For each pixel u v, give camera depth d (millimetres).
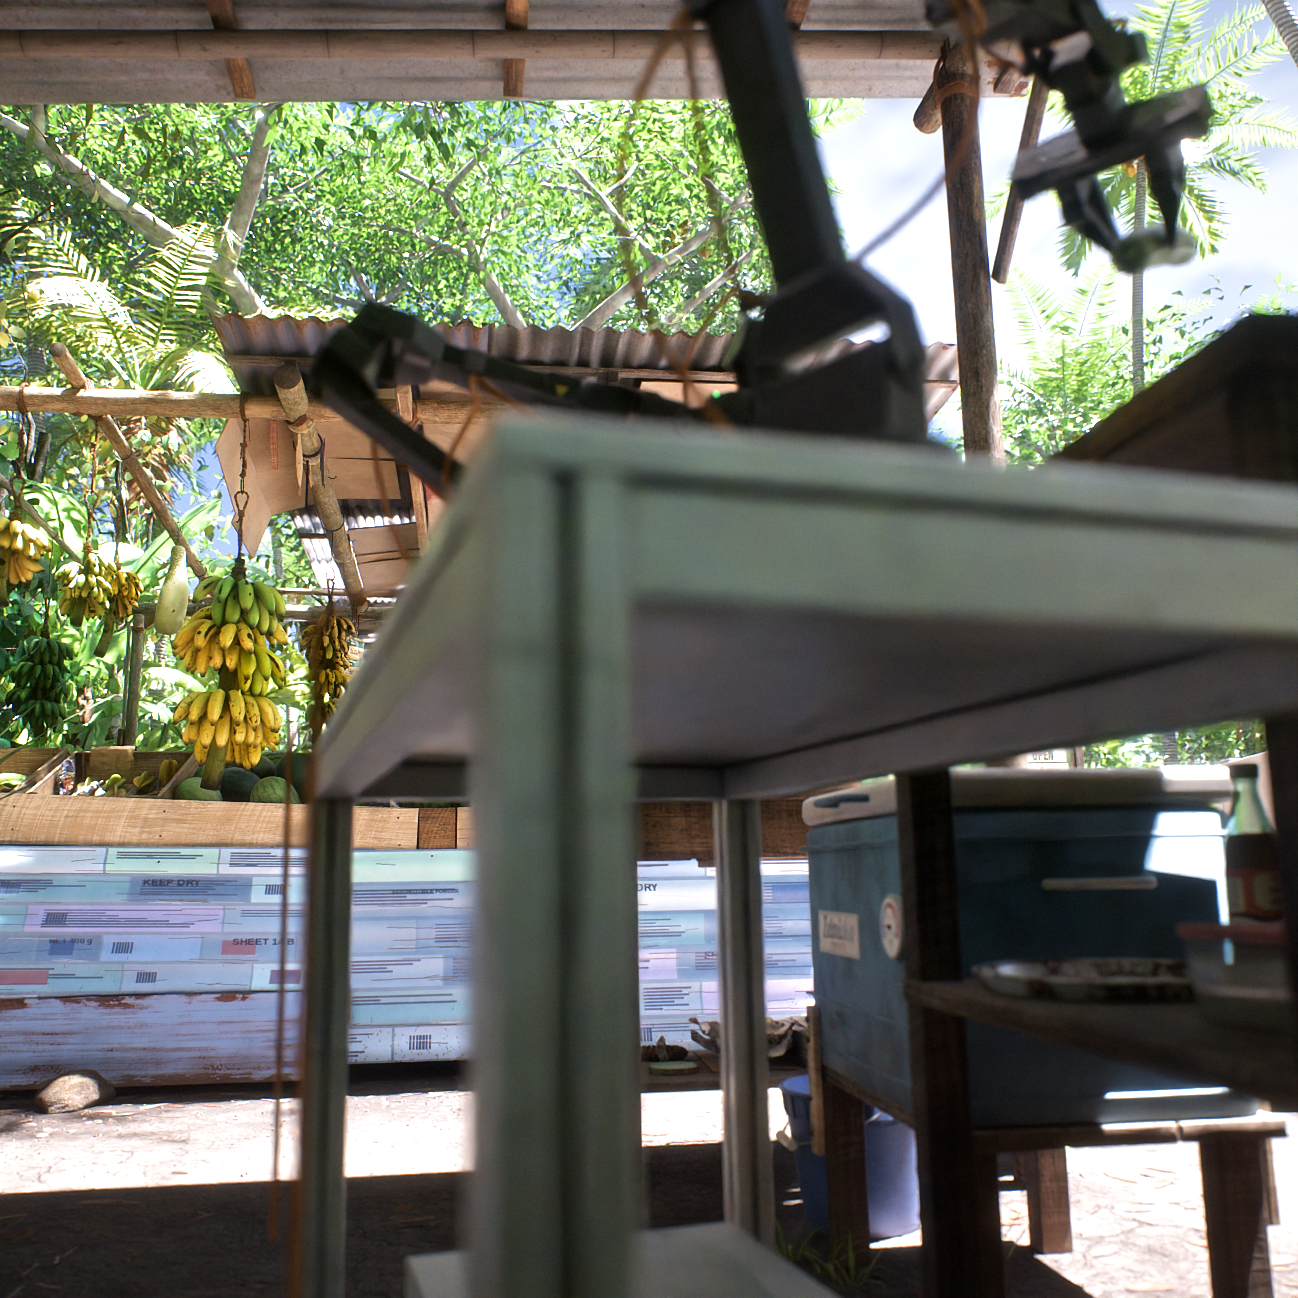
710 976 3722
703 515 371
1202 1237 1929
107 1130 2917
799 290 663
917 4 2621
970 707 909
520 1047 325
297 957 3593
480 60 2685
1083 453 912
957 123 2601
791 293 667
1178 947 1440
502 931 329
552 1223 326
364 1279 1794
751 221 15388
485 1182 324
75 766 4114
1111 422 872
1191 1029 890
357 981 3595
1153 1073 1408
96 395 3830
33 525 7946
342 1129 1170
